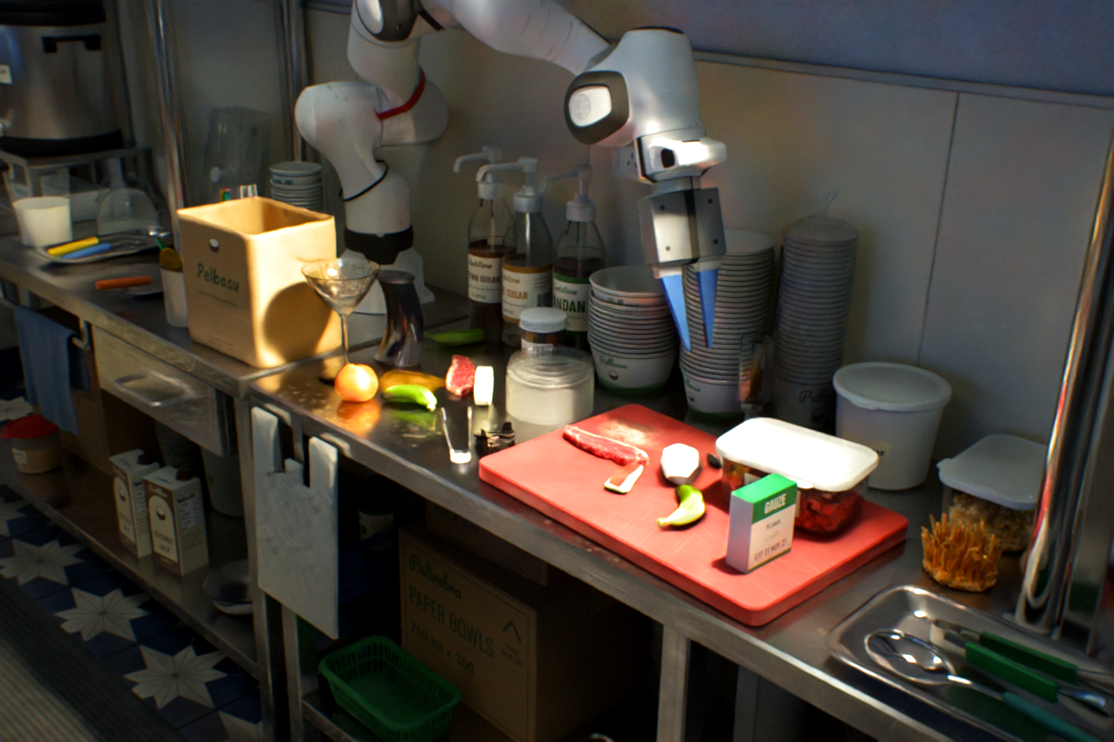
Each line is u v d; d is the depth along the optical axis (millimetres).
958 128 1414
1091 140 1312
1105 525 1091
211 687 2265
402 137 1962
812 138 1557
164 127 2138
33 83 2423
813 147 1559
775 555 1248
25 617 2471
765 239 1609
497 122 1974
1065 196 1347
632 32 1400
